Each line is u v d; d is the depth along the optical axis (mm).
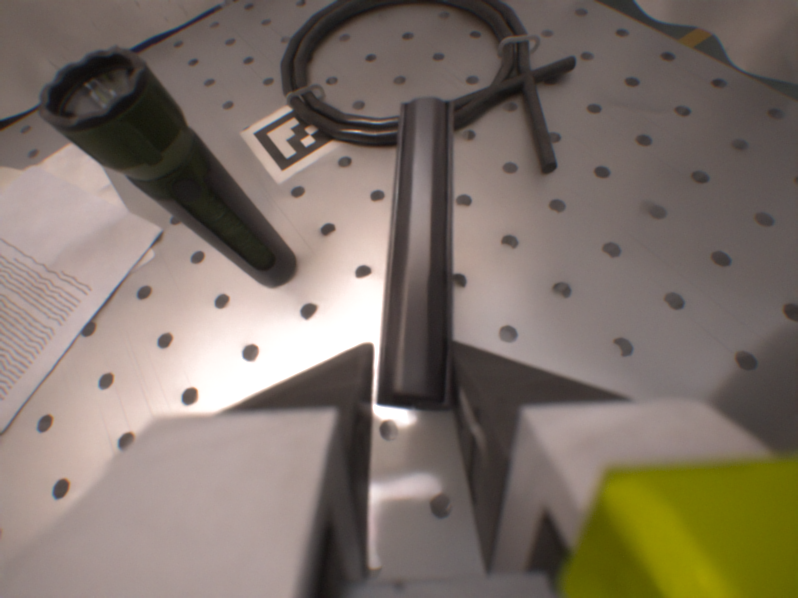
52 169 301
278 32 343
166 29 368
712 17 268
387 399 80
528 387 58
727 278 196
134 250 253
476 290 211
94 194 281
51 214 278
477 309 206
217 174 142
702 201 217
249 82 316
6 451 205
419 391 72
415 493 172
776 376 173
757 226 206
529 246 218
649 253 207
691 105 248
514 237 223
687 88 254
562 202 229
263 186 264
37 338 233
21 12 299
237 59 333
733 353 180
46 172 299
